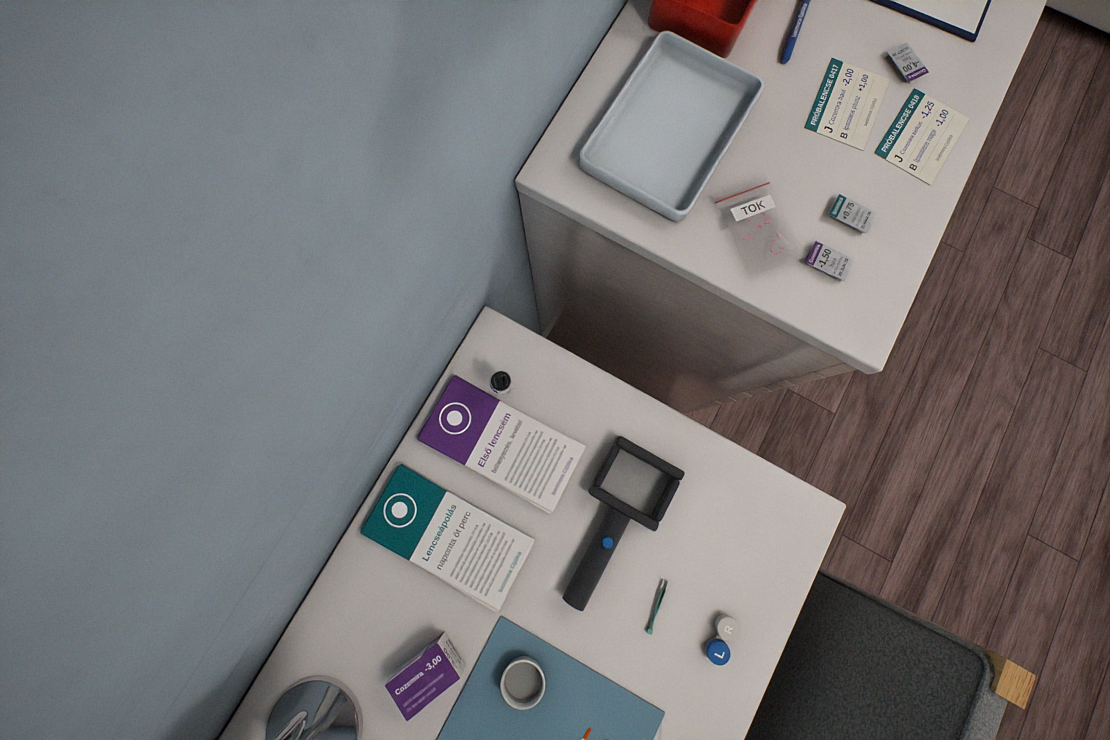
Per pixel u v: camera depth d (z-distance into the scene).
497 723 0.618
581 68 0.598
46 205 0.173
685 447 0.684
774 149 0.581
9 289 0.176
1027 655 1.324
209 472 0.333
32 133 0.160
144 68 0.179
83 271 0.195
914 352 1.476
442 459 0.680
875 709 0.553
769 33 0.610
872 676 0.579
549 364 0.705
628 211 0.565
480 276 0.647
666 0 0.563
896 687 0.549
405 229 0.408
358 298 0.396
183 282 0.240
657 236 0.560
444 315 0.597
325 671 0.630
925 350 1.477
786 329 0.558
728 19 0.609
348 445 0.529
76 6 0.154
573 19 0.503
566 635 0.639
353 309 0.397
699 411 1.441
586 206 0.566
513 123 0.498
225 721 0.616
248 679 0.615
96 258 0.197
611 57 0.603
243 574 0.457
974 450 1.423
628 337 0.946
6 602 0.240
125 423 0.250
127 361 0.234
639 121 0.582
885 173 0.576
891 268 0.554
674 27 0.590
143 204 0.203
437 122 0.371
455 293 0.593
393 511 0.655
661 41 0.592
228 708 0.602
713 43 0.584
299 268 0.312
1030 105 1.631
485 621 0.642
